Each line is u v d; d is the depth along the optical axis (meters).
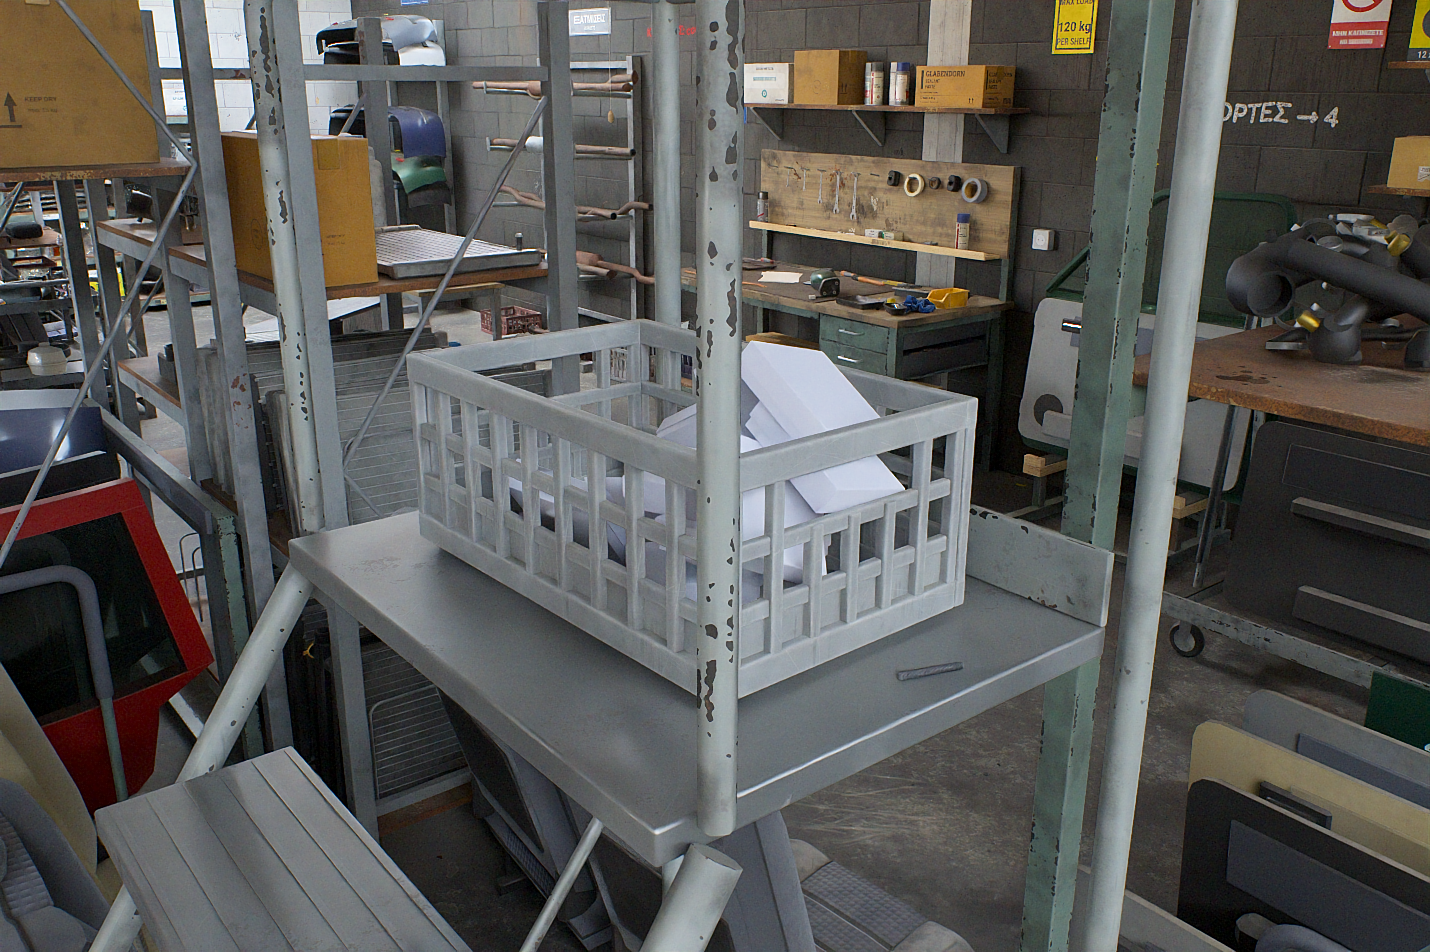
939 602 0.899
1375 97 4.293
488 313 9.048
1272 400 1.350
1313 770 2.097
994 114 5.446
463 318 9.715
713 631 0.612
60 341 6.232
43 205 9.264
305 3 10.524
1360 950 1.901
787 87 6.288
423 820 3.136
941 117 5.827
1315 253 1.420
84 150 2.580
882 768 3.378
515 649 0.862
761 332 7.073
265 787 1.050
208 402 3.194
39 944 1.229
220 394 3.118
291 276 1.018
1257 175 4.680
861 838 3.066
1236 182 4.748
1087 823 3.131
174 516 5.308
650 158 7.718
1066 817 1.644
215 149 2.548
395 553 1.035
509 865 2.863
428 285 2.627
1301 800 2.121
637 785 0.696
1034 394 5.307
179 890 0.917
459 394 0.946
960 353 5.656
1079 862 2.974
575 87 7.603
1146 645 0.890
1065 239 5.411
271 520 3.030
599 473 0.825
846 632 0.835
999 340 5.727
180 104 9.739
